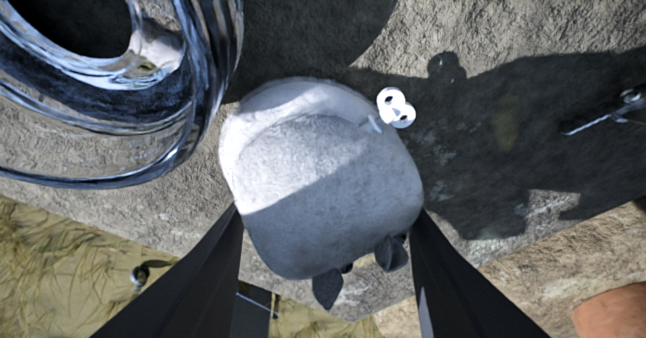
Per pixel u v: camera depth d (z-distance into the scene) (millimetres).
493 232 155
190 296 79
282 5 81
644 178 132
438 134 112
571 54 94
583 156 122
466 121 108
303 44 88
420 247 101
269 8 82
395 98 84
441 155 119
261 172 84
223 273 98
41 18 82
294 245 91
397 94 83
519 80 99
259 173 83
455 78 97
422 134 111
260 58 90
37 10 81
